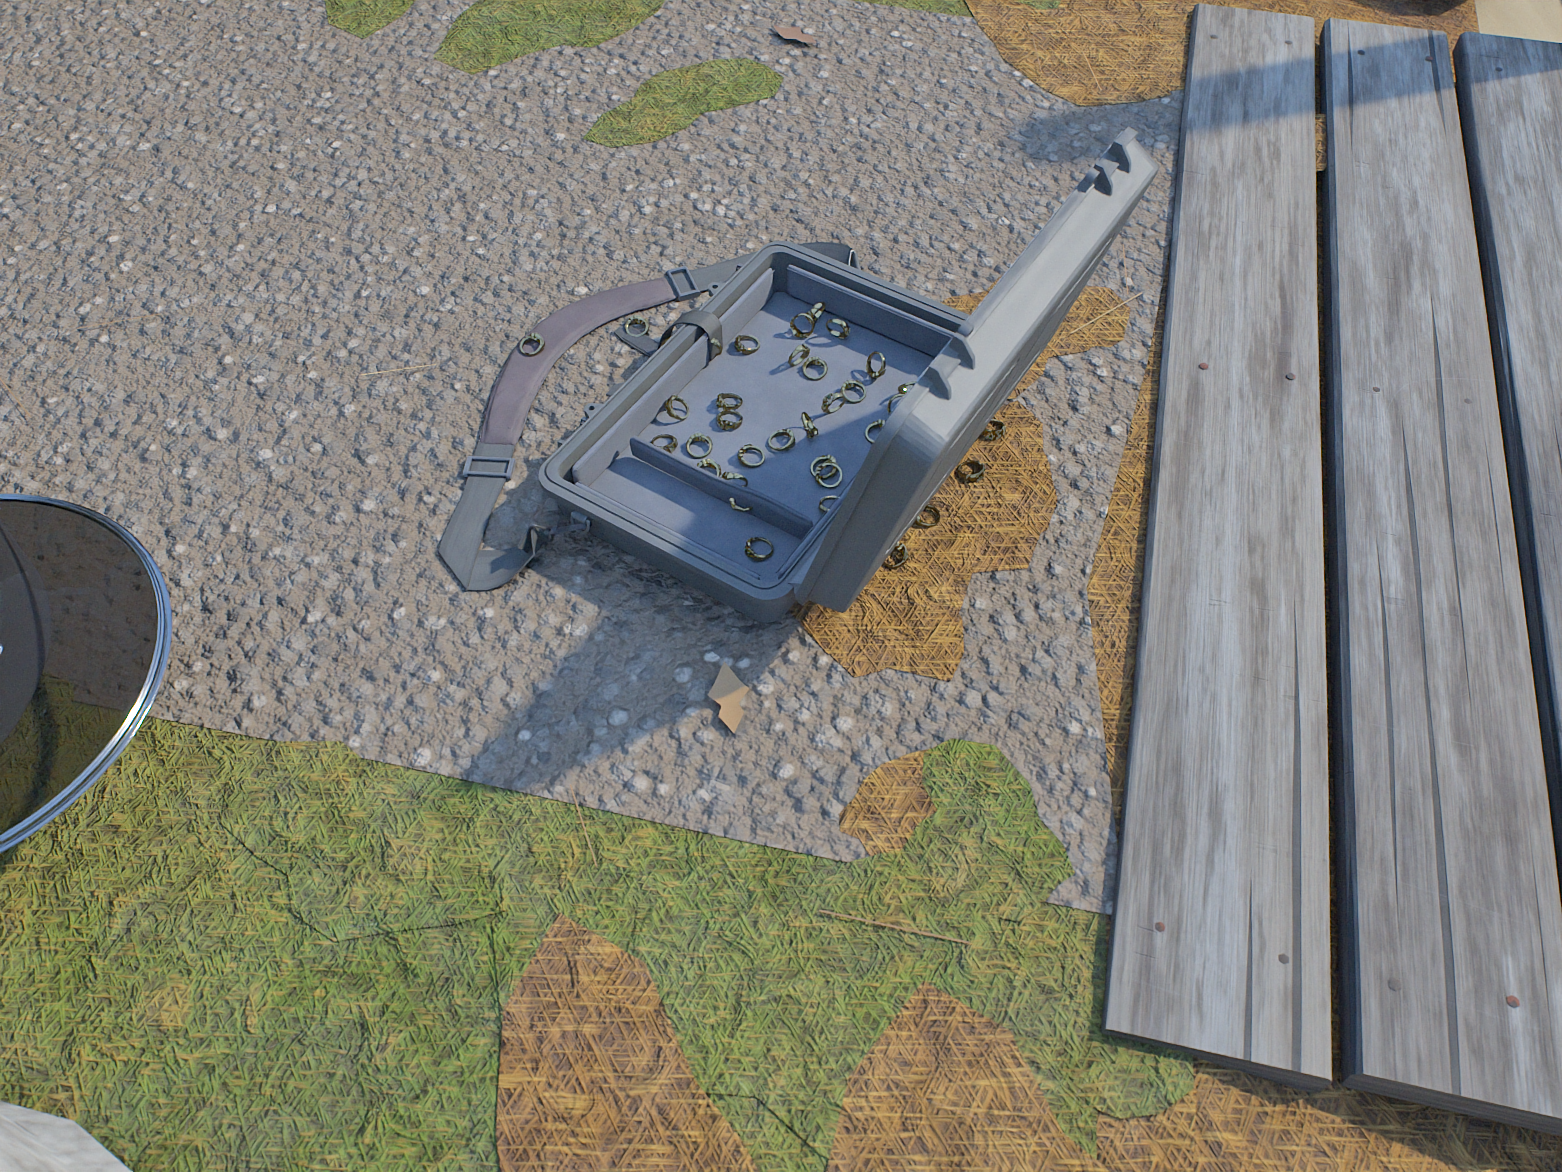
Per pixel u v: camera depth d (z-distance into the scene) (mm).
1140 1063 796
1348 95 1394
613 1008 817
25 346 1180
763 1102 783
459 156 1349
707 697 955
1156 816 885
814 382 1137
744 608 987
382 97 1412
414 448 1103
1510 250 1239
